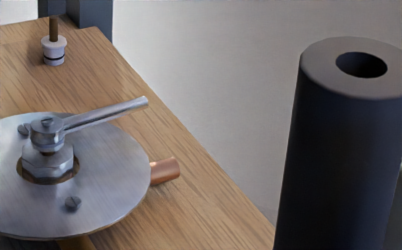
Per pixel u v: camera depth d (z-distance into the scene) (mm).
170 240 750
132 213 775
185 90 1377
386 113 503
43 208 700
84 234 684
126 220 768
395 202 475
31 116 799
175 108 1337
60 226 686
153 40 1492
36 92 917
